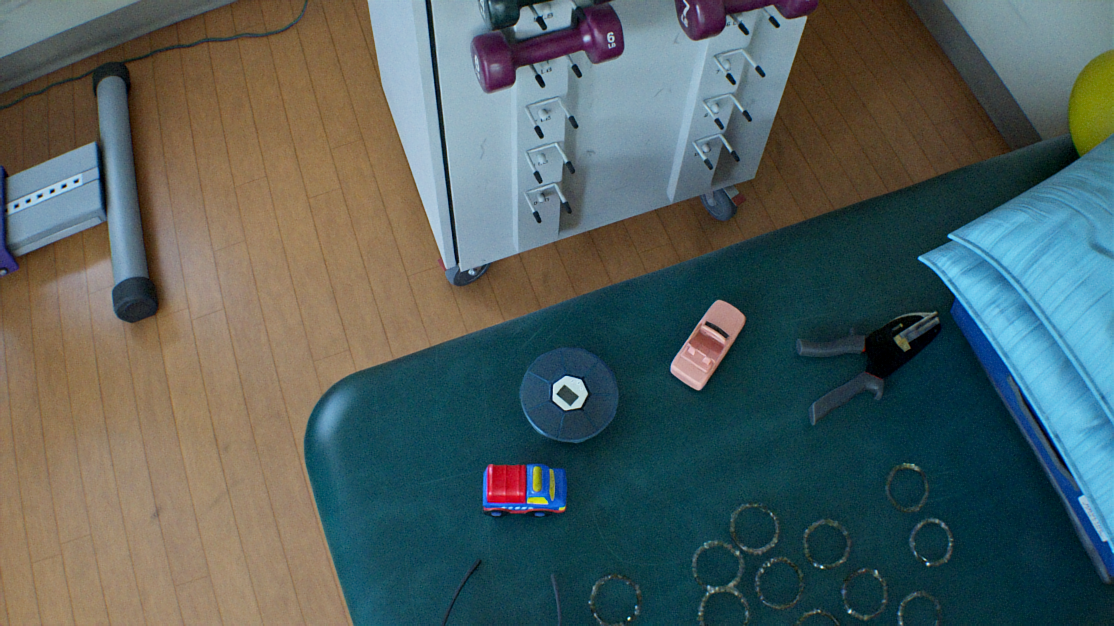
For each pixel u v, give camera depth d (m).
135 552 1.610
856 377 1.227
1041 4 1.810
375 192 1.968
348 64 2.128
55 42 2.073
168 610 1.565
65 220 1.815
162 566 1.602
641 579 1.127
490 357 1.253
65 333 1.805
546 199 1.585
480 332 1.286
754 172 1.827
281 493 1.676
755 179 2.007
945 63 2.195
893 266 1.330
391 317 1.840
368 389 1.228
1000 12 1.961
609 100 1.454
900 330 1.273
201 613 1.567
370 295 1.860
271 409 1.748
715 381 1.246
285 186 1.973
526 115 1.368
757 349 1.266
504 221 1.645
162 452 1.700
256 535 1.638
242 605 1.579
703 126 1.568
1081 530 1.134
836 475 1.189
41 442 1.696
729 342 1.235
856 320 1.289
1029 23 1.874
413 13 1.142
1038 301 1.000
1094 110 1.295
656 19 1.322
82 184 1.855
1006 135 2.092
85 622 1.543
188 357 1.790
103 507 1.645
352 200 1.959
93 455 1.690
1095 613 1.097
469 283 1.868
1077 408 0.996
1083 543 1.132
